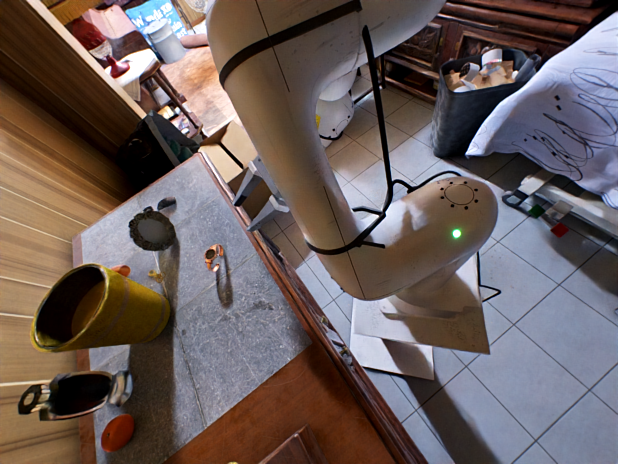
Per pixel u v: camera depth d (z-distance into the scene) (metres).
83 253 0.718
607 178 0.852
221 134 1.757
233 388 0.435
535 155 0.999
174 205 0.716
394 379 1.107
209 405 0.432
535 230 1.254
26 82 1.082
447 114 1.317
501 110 0.950
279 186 0.178
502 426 0.948
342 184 1.721
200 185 0.729
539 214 1.101
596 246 1.152
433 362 1.100
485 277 1.210
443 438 0.974
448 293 0.356
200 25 4.145
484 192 0.204
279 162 0.157
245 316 0.494
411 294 0.368
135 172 1.361
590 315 1.038
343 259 0.186
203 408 0.432
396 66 2.021
